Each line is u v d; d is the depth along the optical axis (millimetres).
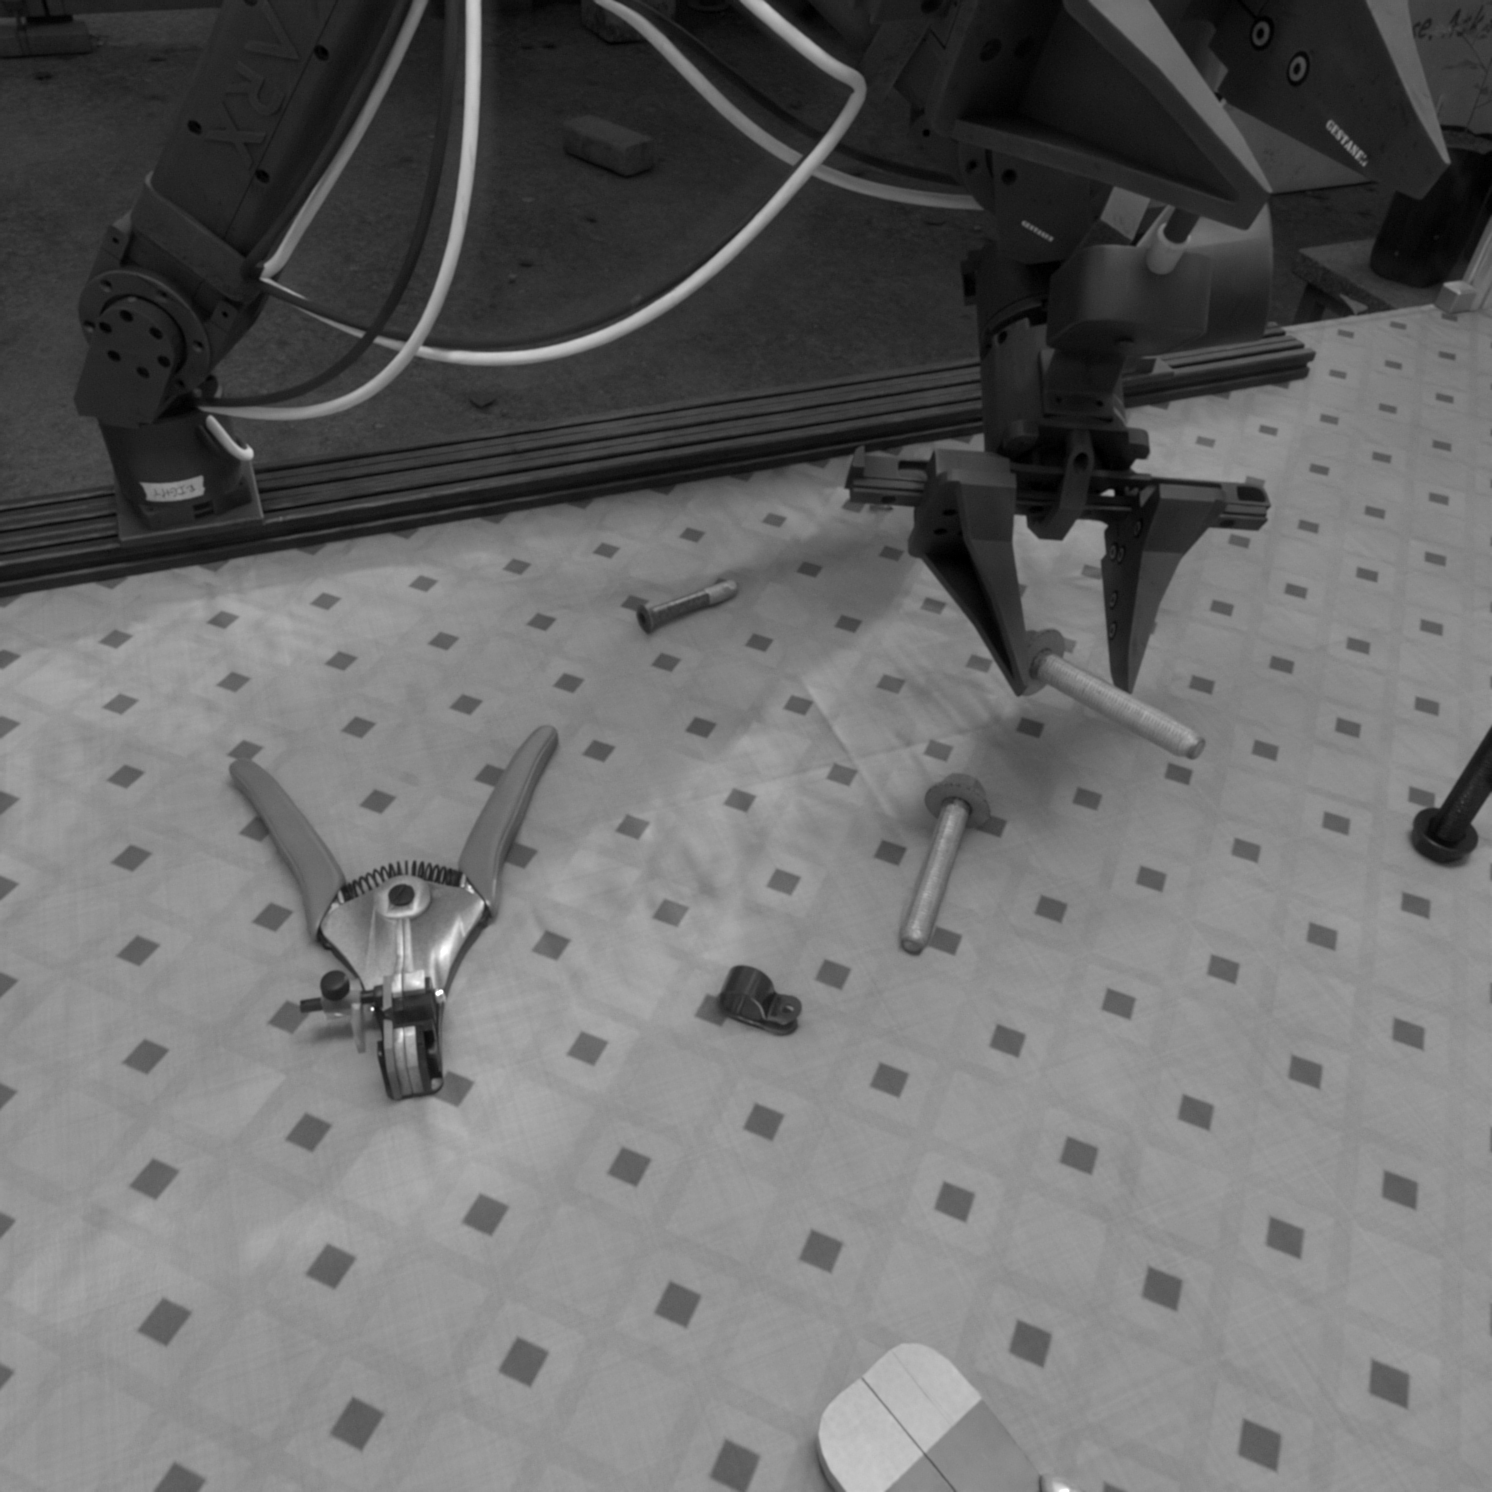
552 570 686
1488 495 790
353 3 479
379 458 719
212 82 505
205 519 658
